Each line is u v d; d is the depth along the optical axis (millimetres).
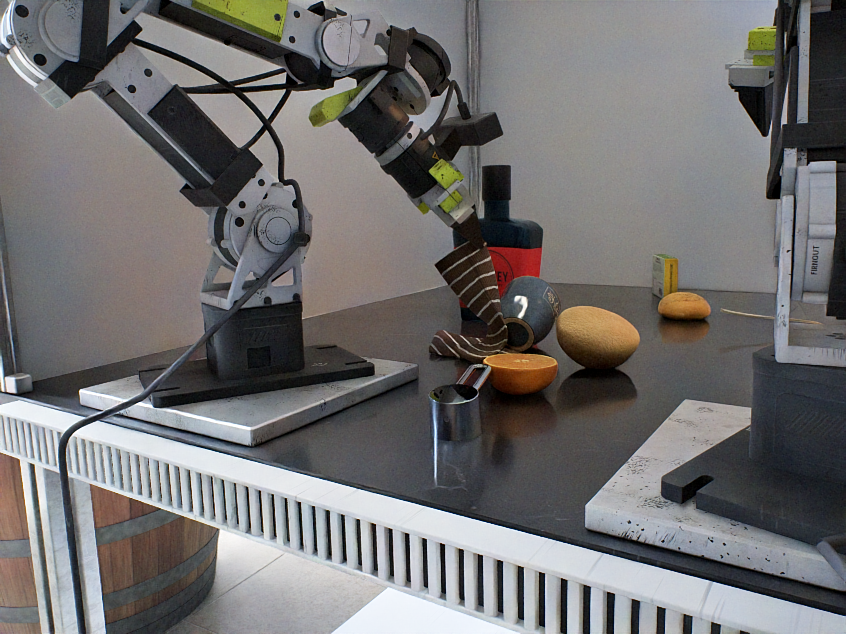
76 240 804
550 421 595
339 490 474
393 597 1334
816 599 330
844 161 471
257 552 1992
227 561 1947
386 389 695
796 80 475
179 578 1631
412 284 1387
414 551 419
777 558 347
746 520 370
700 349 843
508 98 1485
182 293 931
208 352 700
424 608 1296
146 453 554
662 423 537
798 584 343
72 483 761
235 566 1919
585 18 1372
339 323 1080
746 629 318
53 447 637
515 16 1450
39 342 777
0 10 720
